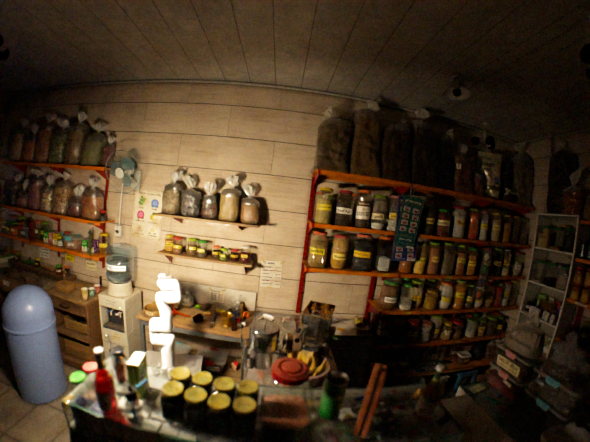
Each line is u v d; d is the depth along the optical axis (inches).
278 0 43.84
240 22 52.17
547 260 75.99
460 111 81.86
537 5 27.09
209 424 28.13
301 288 91.19
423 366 87.57
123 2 41.02
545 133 75.69
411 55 56.54
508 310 90.68
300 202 90.93
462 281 84.49
